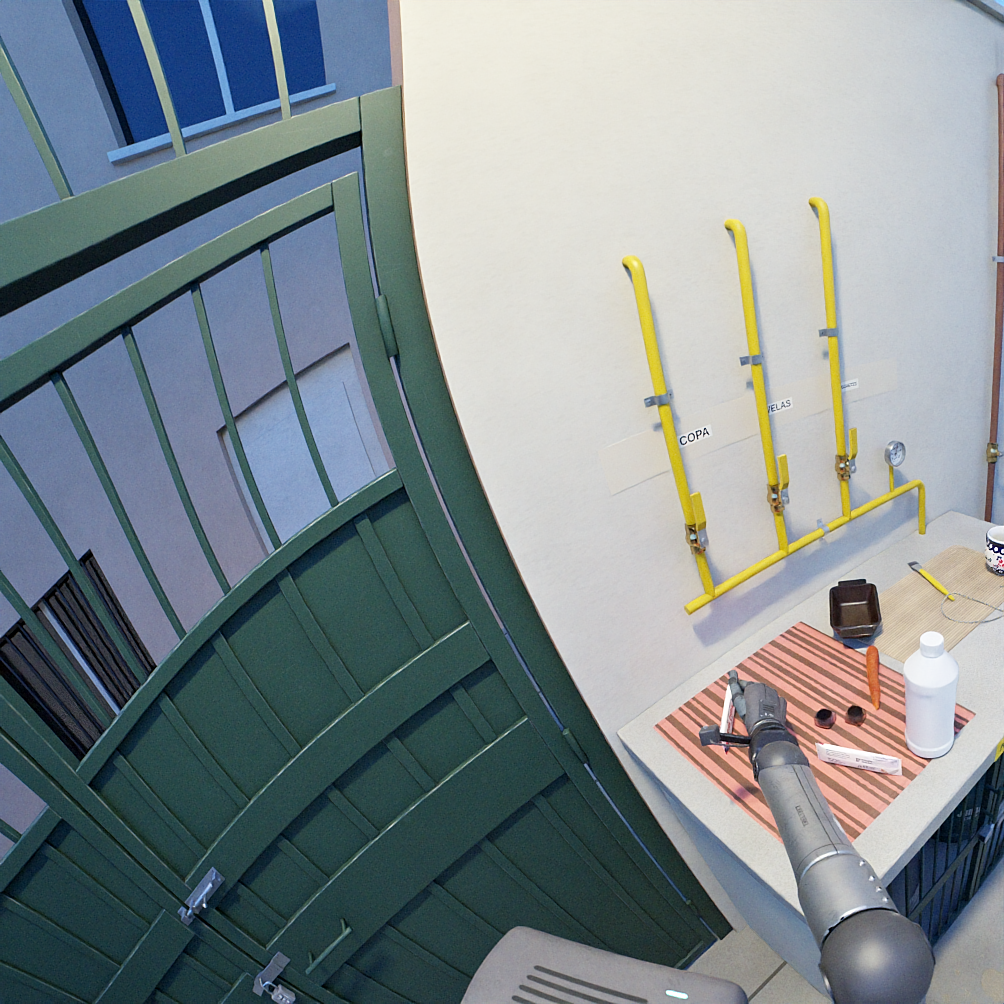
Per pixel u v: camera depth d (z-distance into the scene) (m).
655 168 0.506
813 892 0.470
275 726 0.429
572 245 0.497
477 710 0.740
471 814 0.784
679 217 0.588
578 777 0.968
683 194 0.566
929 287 1.077
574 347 0.591
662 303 0.657
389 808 0.645
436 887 0.757
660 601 0.937
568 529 0.727
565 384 0.611
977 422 1.508
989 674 1.051
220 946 0.326
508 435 0.580
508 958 0.242
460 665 0.683
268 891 0.439
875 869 0.757
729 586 1.011
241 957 0.368
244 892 0.389
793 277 0.807
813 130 0.633
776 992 1.538
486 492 0.592
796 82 0.539
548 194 0.421
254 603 0.360
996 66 0.764
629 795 1.097
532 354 0.548
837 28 0.486
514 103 0.280
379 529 0.502
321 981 0.535
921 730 0.854
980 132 0.888
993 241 1.152
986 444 1.605
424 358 0.439
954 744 0.924
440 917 0.783
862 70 0.592
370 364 0.380
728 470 0.925
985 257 1.164
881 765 0.861
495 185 0.354
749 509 1.010
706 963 1.601
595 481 0.728
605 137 0.416
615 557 0.820
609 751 1.006
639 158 0.477
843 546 1.292
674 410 0.777
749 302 0.737
